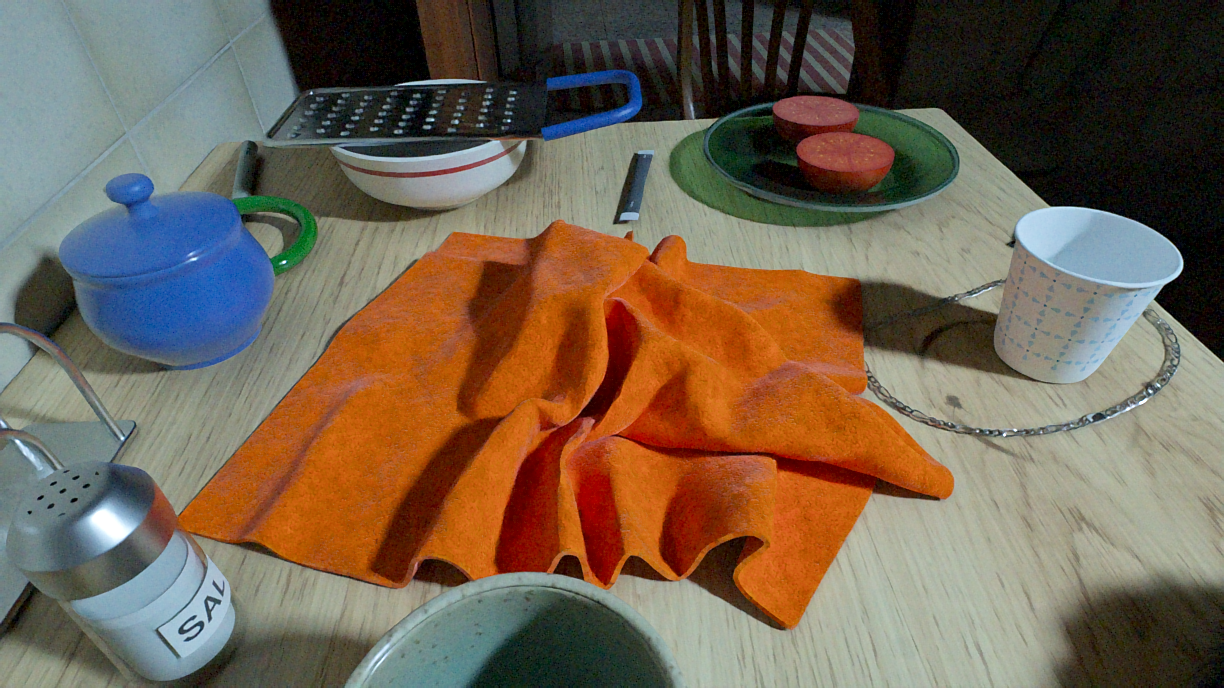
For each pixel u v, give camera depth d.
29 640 0.253
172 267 0.320
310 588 0.266
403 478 0.302
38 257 0.390
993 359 0.359
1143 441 0.315
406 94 0.497
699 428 0.294
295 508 0.285
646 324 0.321
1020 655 0.242
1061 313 0.315
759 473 0.278
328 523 0.286
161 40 0.520
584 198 0.498
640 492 0.288
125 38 0.478
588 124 0.439
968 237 0.449
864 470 0.286
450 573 0.270
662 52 3.043
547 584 0.182
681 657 0.243
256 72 0.672
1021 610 0.254
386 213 0.487
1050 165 1.386
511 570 0.267
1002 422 0.325
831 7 3.563
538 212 0.484
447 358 0.356
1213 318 1.581
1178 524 0.281
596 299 0.321
